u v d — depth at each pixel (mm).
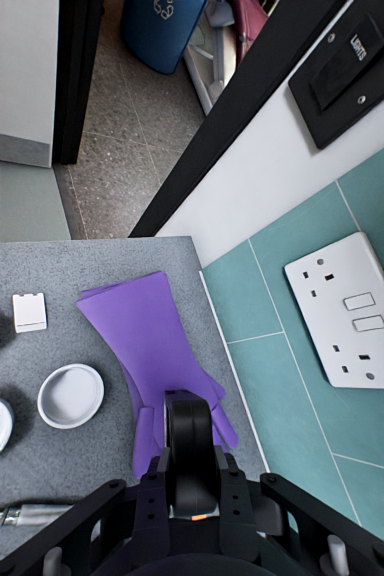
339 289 238
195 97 2325
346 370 248
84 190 1384
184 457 140
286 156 274
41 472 236
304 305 270
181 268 404
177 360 325
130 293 320
